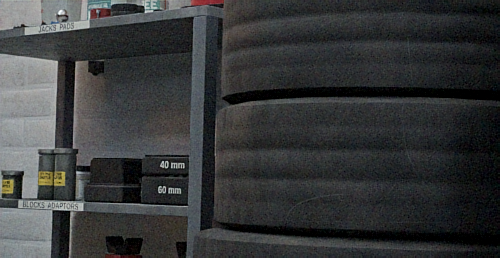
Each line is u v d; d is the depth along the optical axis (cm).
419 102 163.0
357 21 166.6
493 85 166.6
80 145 306.9
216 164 188.2
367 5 166.3
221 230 184.2
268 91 175.5
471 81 165.6
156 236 285.4
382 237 166.3
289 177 168.7
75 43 265.7
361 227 163.2
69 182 253.3
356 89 167.1
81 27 241.9
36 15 322.4
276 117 171.0
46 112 317.1
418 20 165.1
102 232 299.0
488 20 166.6
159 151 286.5
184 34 245.1
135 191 239.9
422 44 164.9
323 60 168.5
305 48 170.1
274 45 174.1
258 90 176.8
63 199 252.8
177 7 285.0
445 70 164.9
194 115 218.3
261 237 170.7
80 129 307.3
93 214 301.9
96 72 300.5
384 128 163.0
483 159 163.3
